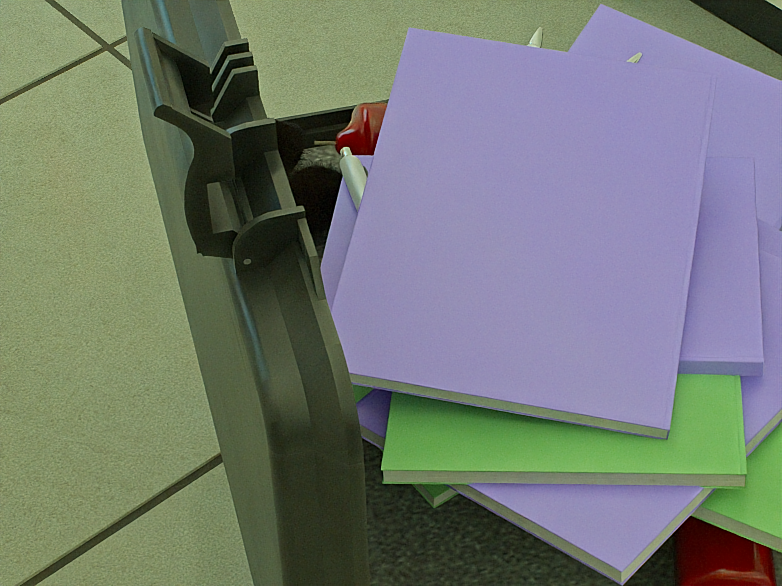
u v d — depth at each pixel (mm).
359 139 1082
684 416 859
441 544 956
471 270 894
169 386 1206
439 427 867
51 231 1312
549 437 856
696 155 939
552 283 889
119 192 1340
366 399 900
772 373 890
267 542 734
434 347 866
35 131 1389
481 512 970
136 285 1273
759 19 1447
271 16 1488
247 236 656
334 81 1429
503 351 865
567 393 852
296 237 663
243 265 666
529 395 851
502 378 856
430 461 850
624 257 899
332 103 1410
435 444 859
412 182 926
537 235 907
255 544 814
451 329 873
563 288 888
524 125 950
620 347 868
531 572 943
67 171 1357
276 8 1496
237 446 803
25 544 1117
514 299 883
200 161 632
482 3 1498
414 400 883
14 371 1217
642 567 945
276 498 653
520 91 964
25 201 1334
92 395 1201
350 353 864
